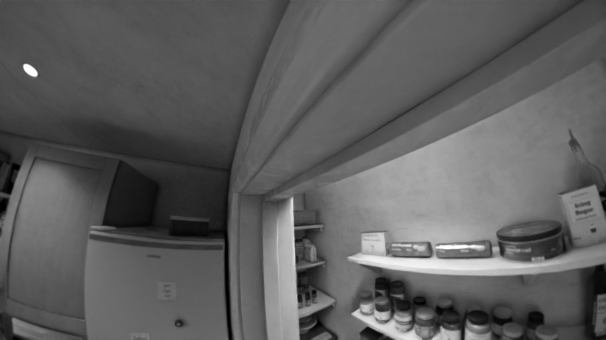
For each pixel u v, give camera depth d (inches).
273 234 11.14
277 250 10.79
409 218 25.39
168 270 15.65
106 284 9.75
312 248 44.62
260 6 10.06
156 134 26.44
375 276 28.43
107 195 15.76
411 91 2.26
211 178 46.78
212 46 12.93
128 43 9.37
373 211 33.29
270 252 10.46
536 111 8.80
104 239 11.87
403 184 27.91
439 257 15.77
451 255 14.22
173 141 30.07
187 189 41.39
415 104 2.57
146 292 12.61
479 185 15.77
